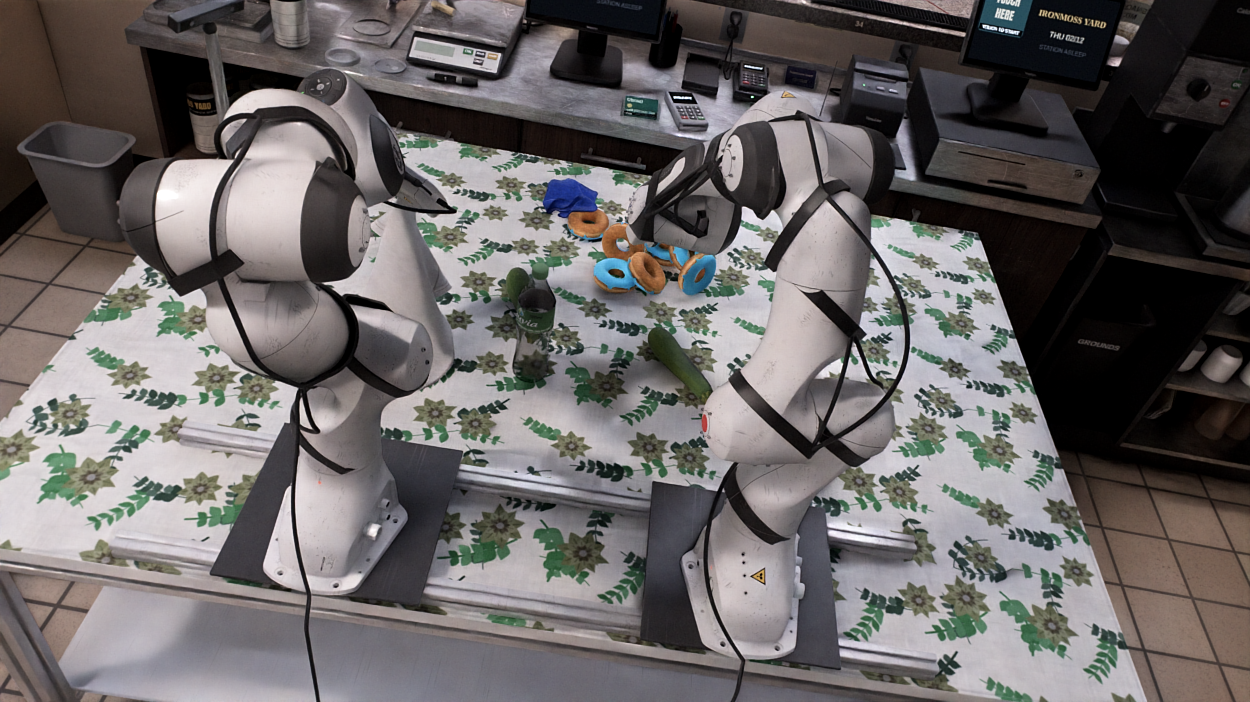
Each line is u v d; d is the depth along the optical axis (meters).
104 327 1.631
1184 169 2.489
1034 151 2.275
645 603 1.341
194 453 1.460
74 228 2.943
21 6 2.772
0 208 2.843
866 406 1.157
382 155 1.192
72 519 1.341
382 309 1.197
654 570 1.386
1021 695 1.366
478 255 1.947
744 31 2.657
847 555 1.509
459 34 2.351
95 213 2.886
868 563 1.503
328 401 1.204
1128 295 2.787
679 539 1.435
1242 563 2.687
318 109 0.913
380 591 1.290
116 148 2.907
